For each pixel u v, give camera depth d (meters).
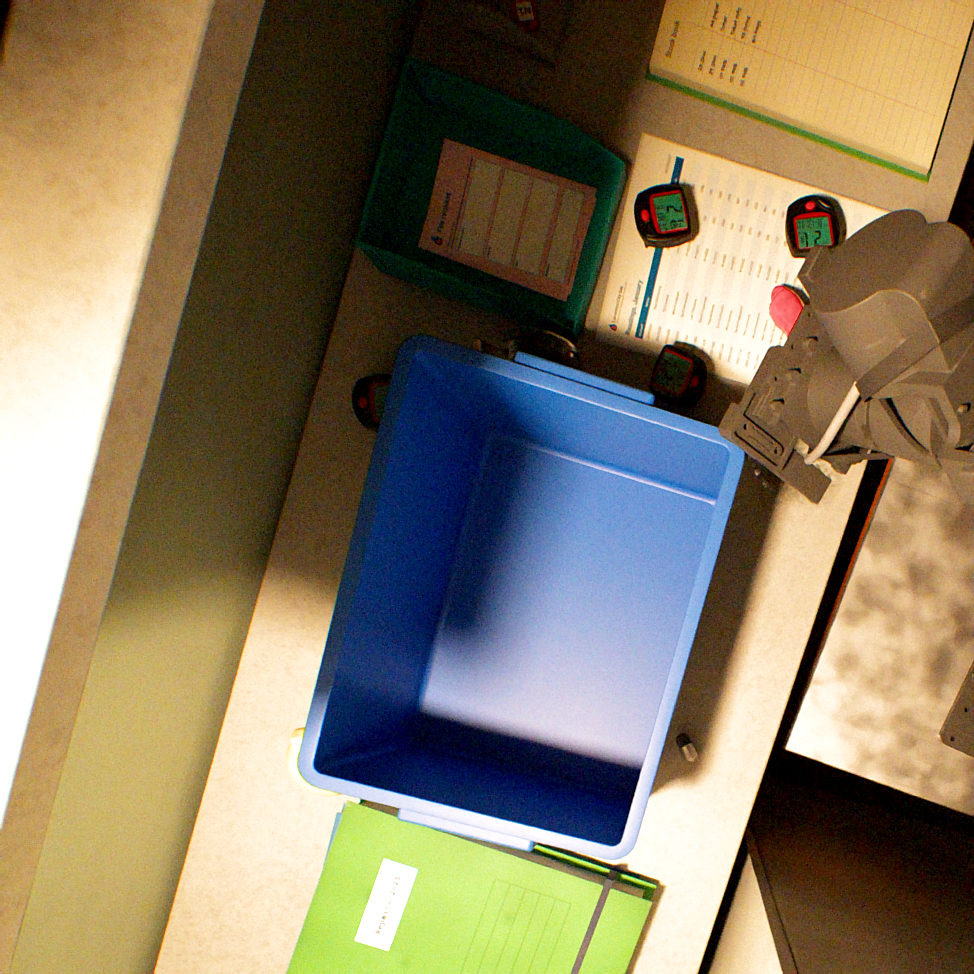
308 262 0.580
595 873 0.668
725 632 0.670
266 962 0.663
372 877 0.624
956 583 0.758
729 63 0.611
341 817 0.617
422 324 0.621
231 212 0.492
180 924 0.653
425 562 0.577
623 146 0.621
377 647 0.534
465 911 0.634
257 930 0.660
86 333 0.208
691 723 0.676
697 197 0.630
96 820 0.547
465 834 0.504
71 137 0.203
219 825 0.648
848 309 0.275
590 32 0.610
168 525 0.524
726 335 0.644
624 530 0.648
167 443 0.500
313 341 0.617
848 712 0.762
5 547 0.212
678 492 0.649
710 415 0.649
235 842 0.650
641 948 0.693
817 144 0.634
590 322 0.633
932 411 0.314
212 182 0.222
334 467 0.626
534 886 0.637
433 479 0.549
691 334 0.641
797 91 0.618
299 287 0.579
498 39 0.600
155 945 0.667
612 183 0.618
